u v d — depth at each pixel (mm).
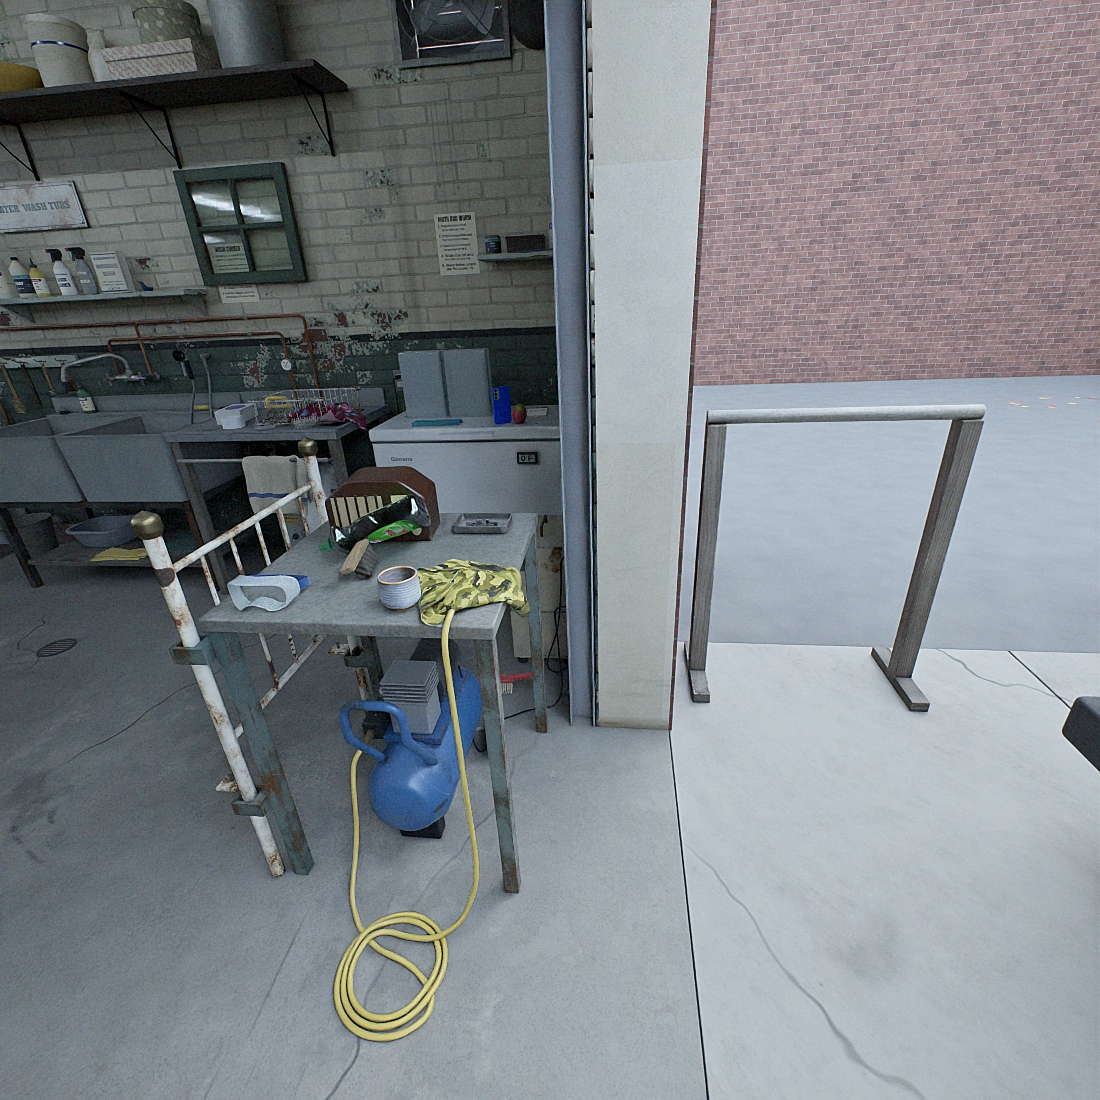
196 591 3005
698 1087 1044
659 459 1504
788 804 1605
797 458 4828
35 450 2711
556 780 1722
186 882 1466
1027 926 1276
